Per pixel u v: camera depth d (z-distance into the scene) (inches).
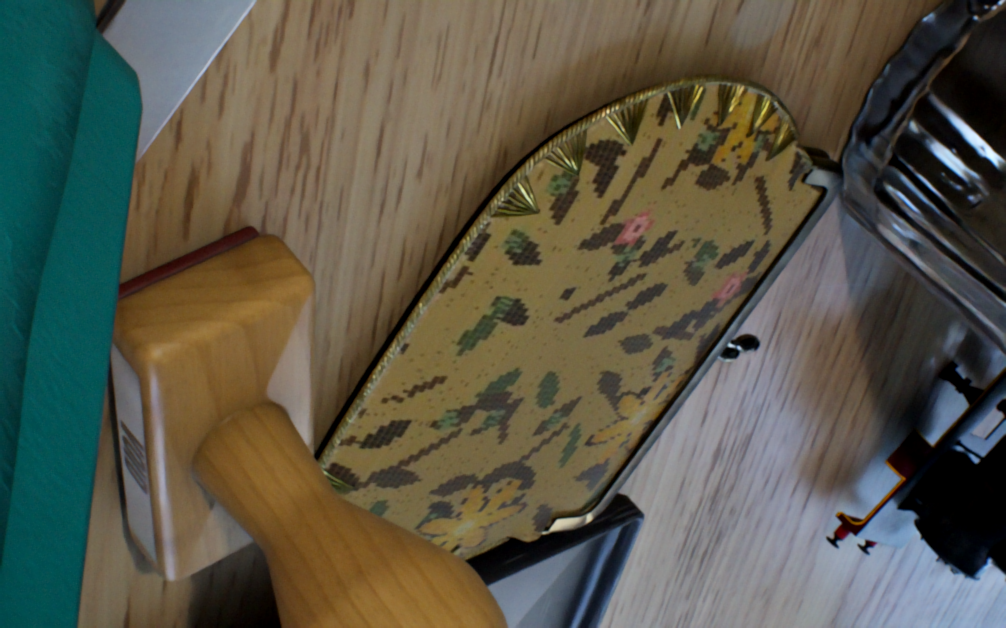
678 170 14.59
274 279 12.22
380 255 13.69
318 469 12.63
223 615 15.66
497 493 16.22
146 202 11.89
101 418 2.17
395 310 14.24
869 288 18.73
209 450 12.61
